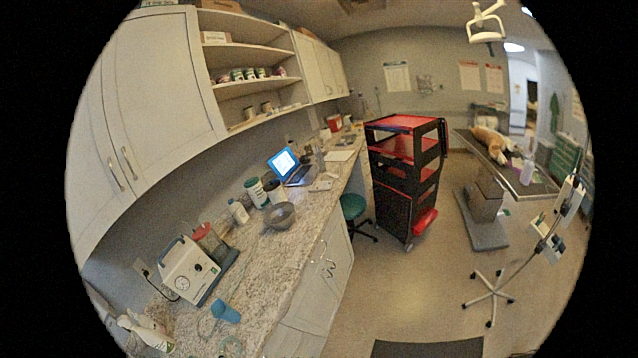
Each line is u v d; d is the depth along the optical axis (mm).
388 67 2272
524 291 405
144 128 240
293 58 1031
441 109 2338
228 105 824
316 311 693
